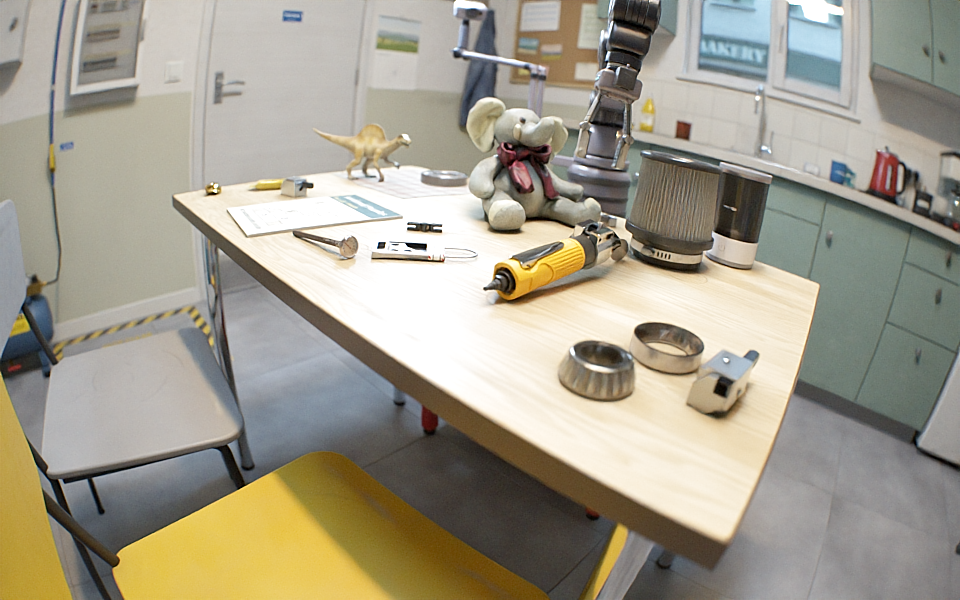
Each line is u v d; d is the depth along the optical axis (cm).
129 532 79.5
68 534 69.2
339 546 48.3
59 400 56.8
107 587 62.1
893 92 147.0
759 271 72.8
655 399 34.9
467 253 63.7
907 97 141.9
